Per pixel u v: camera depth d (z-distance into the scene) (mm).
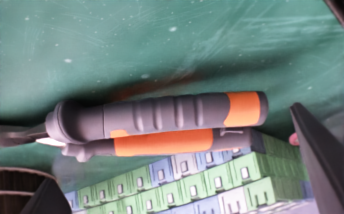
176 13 175
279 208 328
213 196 326
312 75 252
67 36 178
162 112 215
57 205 110
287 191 311
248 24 190
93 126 222
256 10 181
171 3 169
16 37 172
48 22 167
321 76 256
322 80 262
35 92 218
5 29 166
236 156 318
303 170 372
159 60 208
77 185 401
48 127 227
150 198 360
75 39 181
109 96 235
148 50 198
